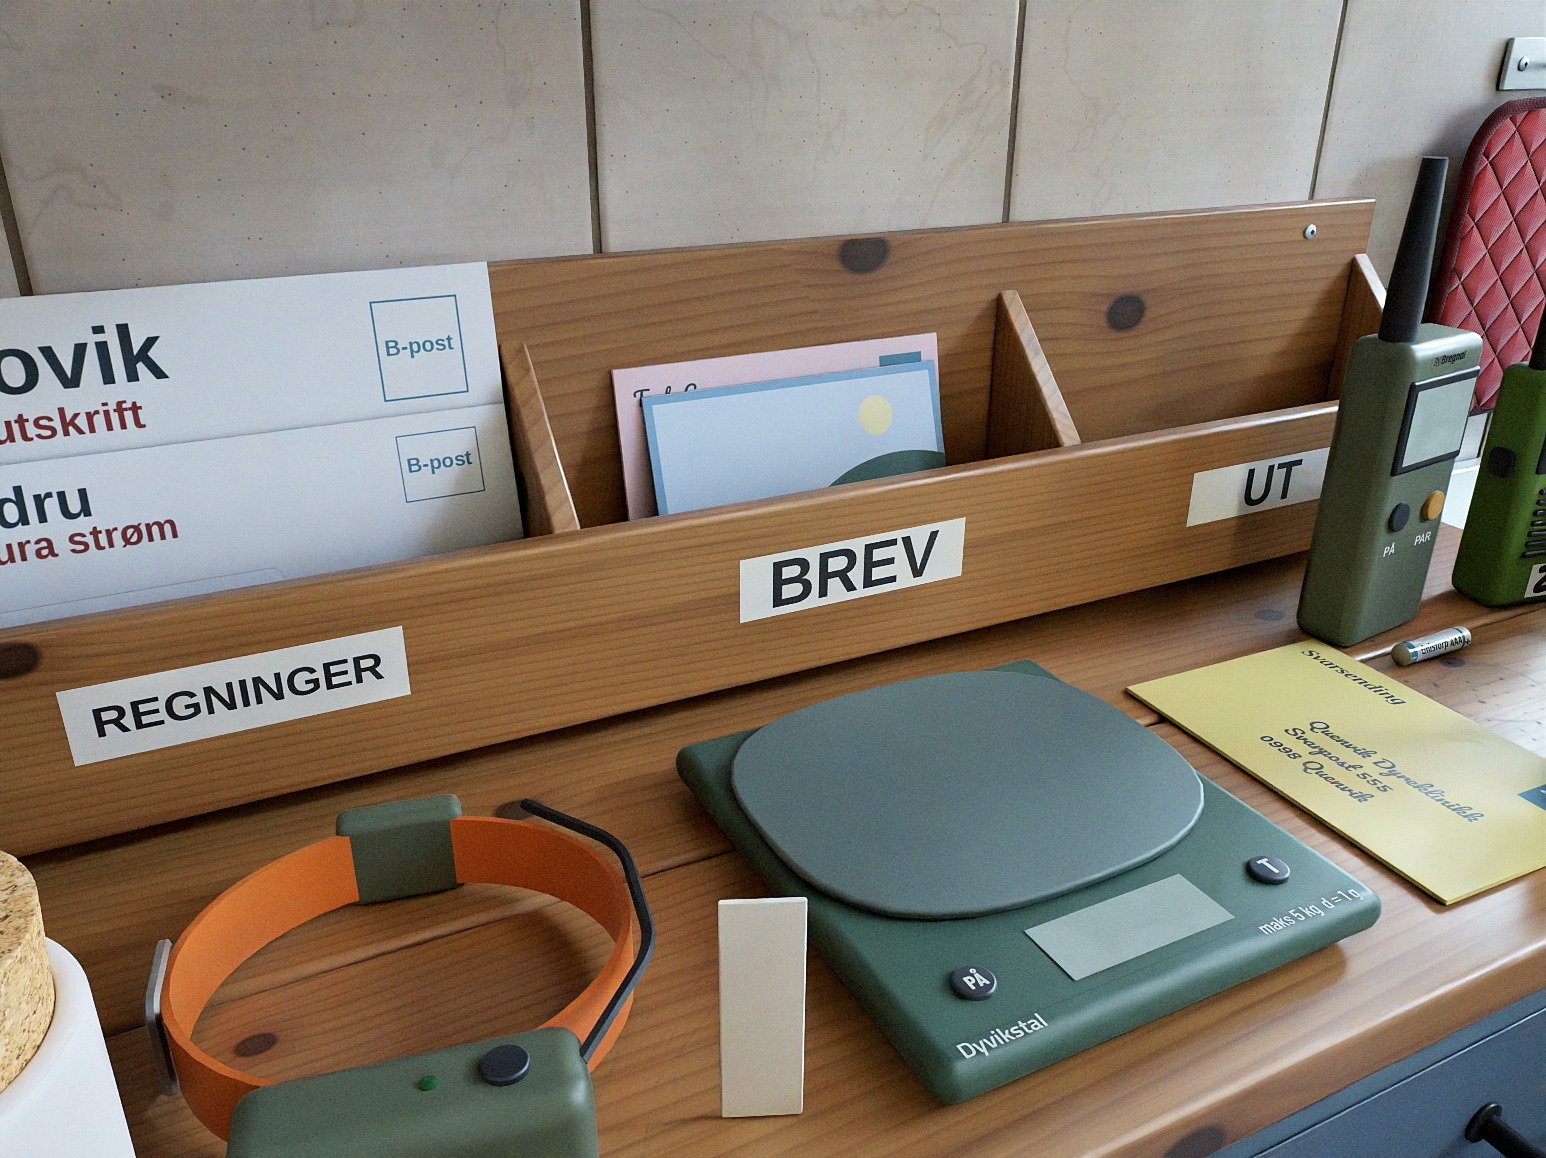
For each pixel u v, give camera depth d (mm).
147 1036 360
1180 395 677
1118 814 425
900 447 582
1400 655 570
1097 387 647
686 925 406
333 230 463
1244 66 628
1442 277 709
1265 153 656
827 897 390
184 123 429
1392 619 596
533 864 410
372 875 408
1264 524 641
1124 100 602
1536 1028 448
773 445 553
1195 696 540
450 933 406
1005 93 571
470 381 486
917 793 435
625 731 516
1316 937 381
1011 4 556
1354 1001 376
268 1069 349
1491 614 624
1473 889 421
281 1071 348
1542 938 403
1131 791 437
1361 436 552
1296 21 632
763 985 315
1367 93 673
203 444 446
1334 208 677
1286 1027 366
